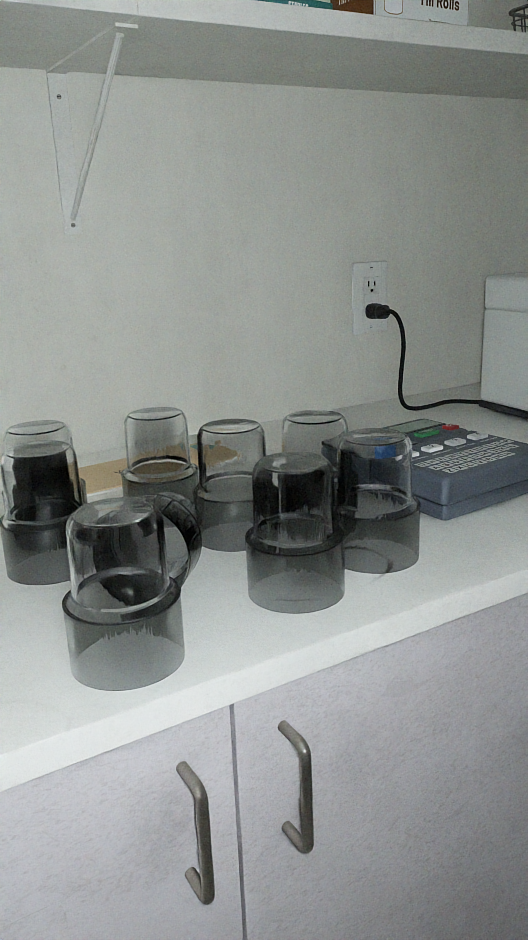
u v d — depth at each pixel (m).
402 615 0.616
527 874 0.839
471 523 0.790
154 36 0.812
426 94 1.255
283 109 1.133
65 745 0.486
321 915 0.681
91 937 0.557
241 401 1.212
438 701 0.695
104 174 1.023
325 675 0.616
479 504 0.807
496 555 0.713
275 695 0.594
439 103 1.273
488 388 1.226
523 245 1.446
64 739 0.485
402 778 0.694
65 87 0.968
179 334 1.131
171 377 1.141
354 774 0.661
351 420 1.224
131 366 1.105
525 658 0.747
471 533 0.765
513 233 1.426
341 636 0.587
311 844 0.600
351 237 1.246
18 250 0.990
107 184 1.028
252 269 1.168
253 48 0.883
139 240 1.068
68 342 1.050
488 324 1.202
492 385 1.217
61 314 1.037
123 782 0.540
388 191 1.262
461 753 0.730
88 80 0.986
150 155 1.048
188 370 1.152
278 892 0.646
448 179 1.319
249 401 1.220
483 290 1.421
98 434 1.103
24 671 0.554
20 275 0.998
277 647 0.572
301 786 0.585
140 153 1.041
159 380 1.132
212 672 0.543
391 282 1.308
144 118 1.033
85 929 0.553
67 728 0.489
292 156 1.158
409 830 0.717
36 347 1.030
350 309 1.278
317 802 0.645
